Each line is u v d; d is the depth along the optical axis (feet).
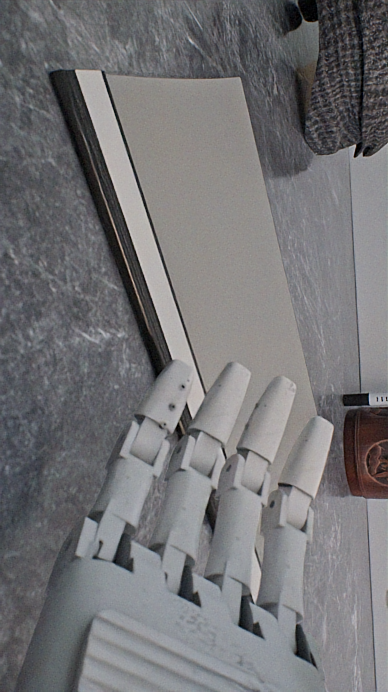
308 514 0.568
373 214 2.549
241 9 1.290
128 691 0.283
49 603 0.357
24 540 0.509
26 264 0.546
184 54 0.957
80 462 0.593
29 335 0.540
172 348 0.782
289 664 0.404
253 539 0.508
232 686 0.333
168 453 0.772
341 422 1.908
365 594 2.013
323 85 1.612
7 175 0.533
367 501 2.222
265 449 0.572
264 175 1.334
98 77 0.672
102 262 0.667
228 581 0.461
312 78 2.019
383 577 2.117
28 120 0.569
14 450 0.508
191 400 0.822
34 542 0.520
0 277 0.512
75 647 0.306
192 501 0.492
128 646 0.307
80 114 0.631
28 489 0.519
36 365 0.545
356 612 1.837
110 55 0.730
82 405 0.606
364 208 2.581
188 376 0.542
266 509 0.578
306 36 1.990
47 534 0.537
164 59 0.881
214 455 0.543
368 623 2.013
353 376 2.219
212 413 0.552
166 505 0.489
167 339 0.771
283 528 0.539
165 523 0.469
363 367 2.379
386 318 2.385
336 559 1.645
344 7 1.520
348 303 2.276
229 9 1.208
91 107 0.652
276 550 0.523
